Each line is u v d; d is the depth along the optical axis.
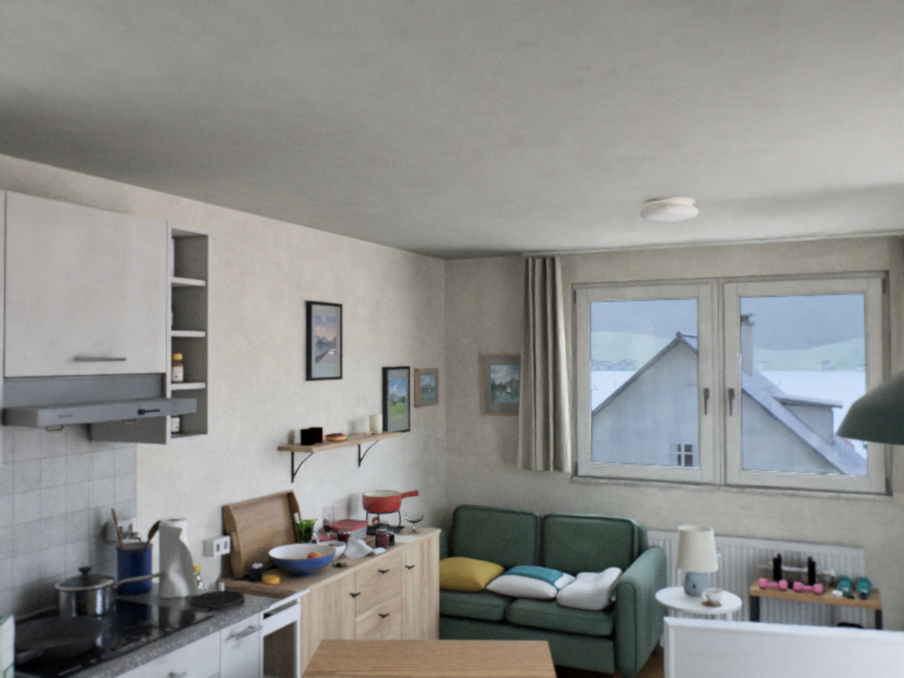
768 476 4.772
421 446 5.276
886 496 4.495
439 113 2.211
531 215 3.838
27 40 1.689
